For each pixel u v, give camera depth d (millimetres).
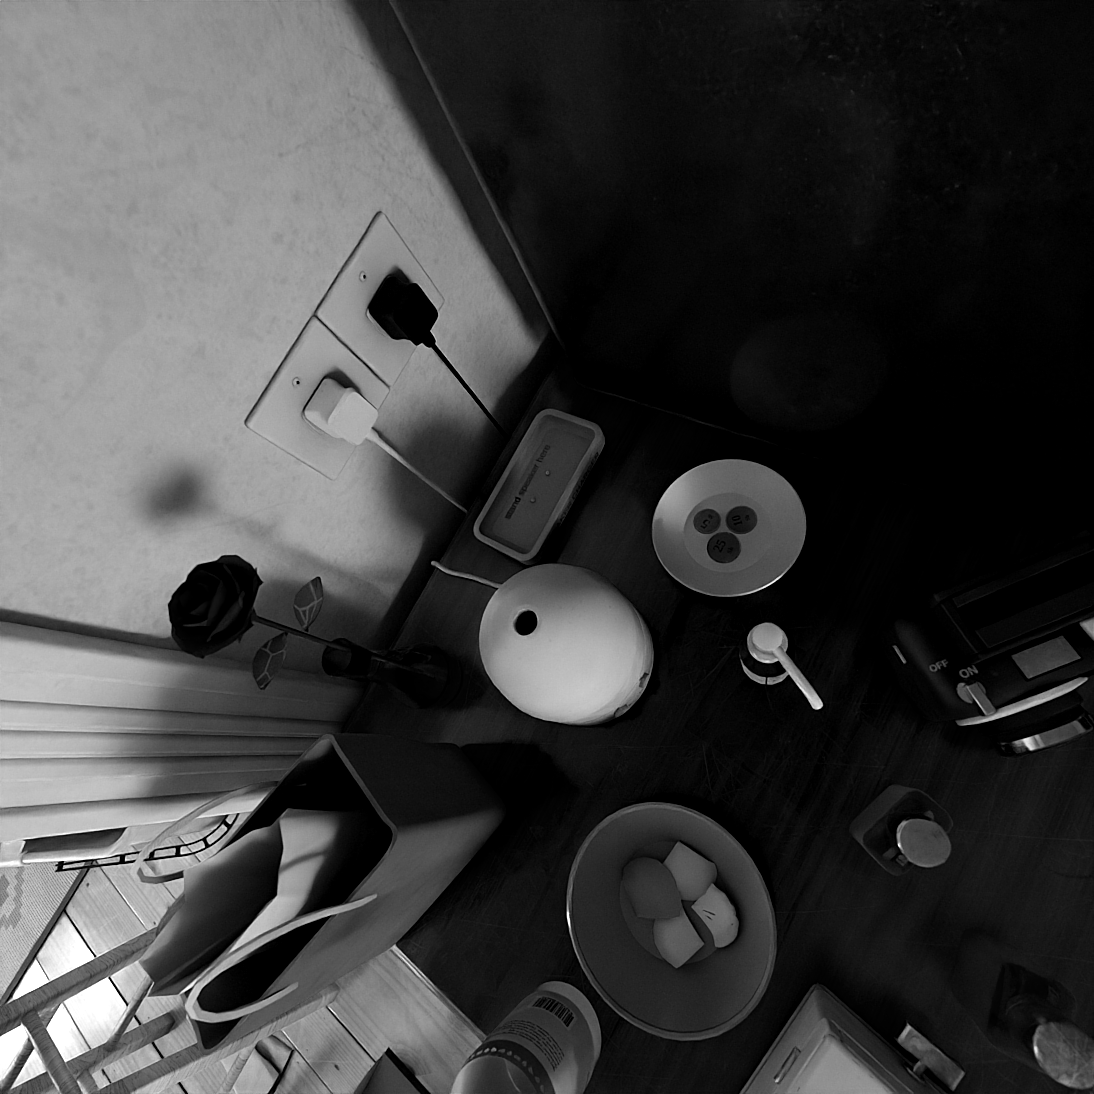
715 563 442
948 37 165
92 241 265
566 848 422
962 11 158
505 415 582
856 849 362
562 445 517
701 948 369
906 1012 331
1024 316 233
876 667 388
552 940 406
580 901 378
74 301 268
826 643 403
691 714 420
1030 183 188
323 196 344
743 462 444
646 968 369
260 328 344
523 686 349
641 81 223
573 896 376
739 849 349
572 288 376
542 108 258
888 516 415
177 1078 967
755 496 446
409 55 353
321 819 304
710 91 213
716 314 327
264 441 375
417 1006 1184
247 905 318
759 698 408
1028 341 242
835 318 285
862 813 357
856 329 285
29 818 325
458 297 465
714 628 433
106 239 269
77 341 275
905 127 192
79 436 291
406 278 409
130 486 320
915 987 333
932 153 195
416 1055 1156
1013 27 156
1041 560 288
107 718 342
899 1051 327
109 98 251
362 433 393
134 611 349
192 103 275
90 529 312
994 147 184
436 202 412
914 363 286
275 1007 315
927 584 393
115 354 290
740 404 403
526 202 321
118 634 347
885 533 412
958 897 338
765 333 321
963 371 275
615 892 394
